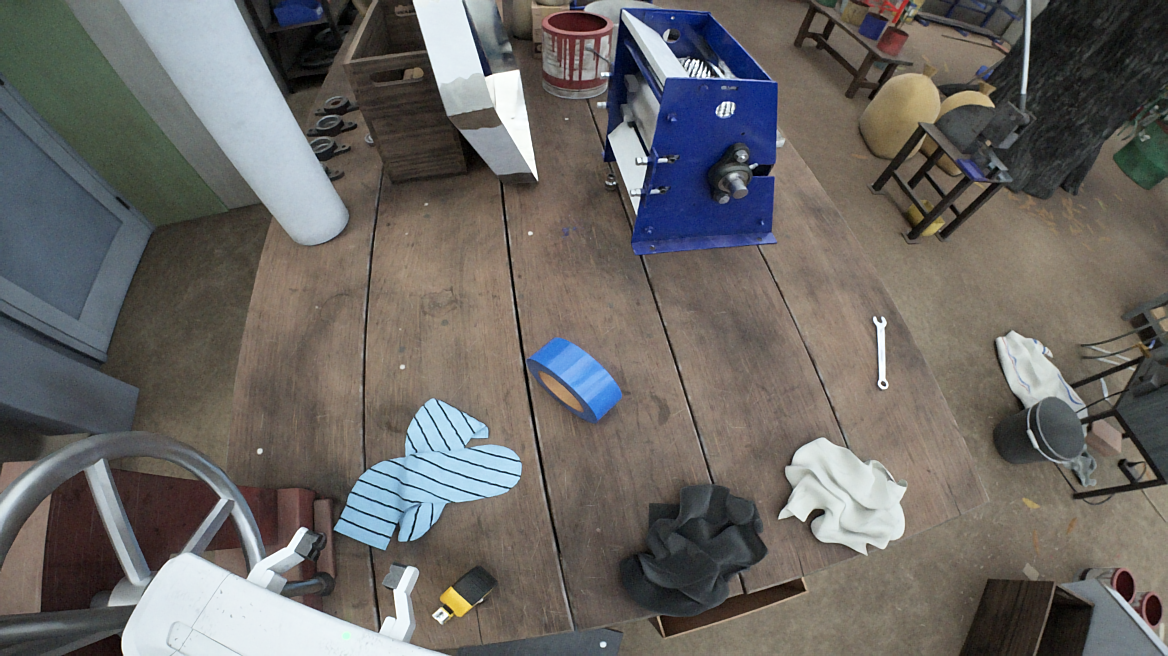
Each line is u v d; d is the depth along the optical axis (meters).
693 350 0.715
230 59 0.413
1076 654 0.903
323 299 0.696
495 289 0.738
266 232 1.760
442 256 0.762
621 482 0.600
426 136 0.756
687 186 0.691
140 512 0.273
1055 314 1.997
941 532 1.373
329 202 0.706
